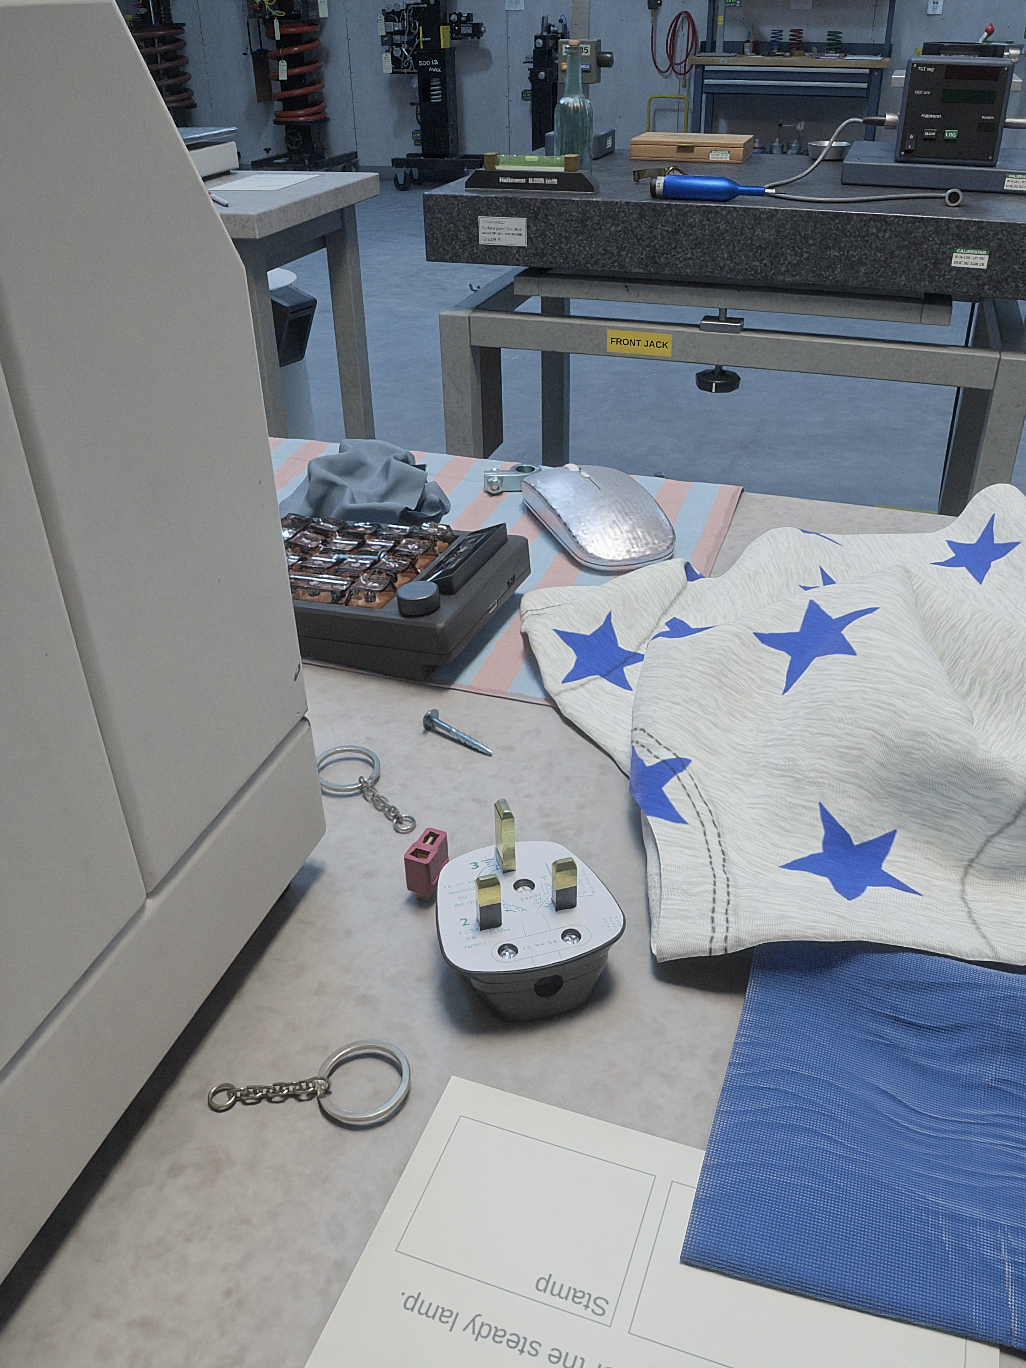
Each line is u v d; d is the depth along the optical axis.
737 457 3.109
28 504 0.199
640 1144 0.268
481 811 0.380
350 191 1.990
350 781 0.396
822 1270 0.237
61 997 0.232
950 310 1.459
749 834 0.344
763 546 0.494
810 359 1.554
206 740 0.272
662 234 1.512
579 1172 0.261
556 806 0.382
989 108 1.506
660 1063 0.290
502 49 7.298
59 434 0.204
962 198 1.518
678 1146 0.267
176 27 7.736
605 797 0.386
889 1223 0.246
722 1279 0.238
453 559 0.469
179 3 7.788
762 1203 0.250
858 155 1.658
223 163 2.080
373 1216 0.253
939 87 1.512
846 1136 0.267
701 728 0.373
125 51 0.202
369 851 0.363
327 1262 0.244
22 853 0.213
